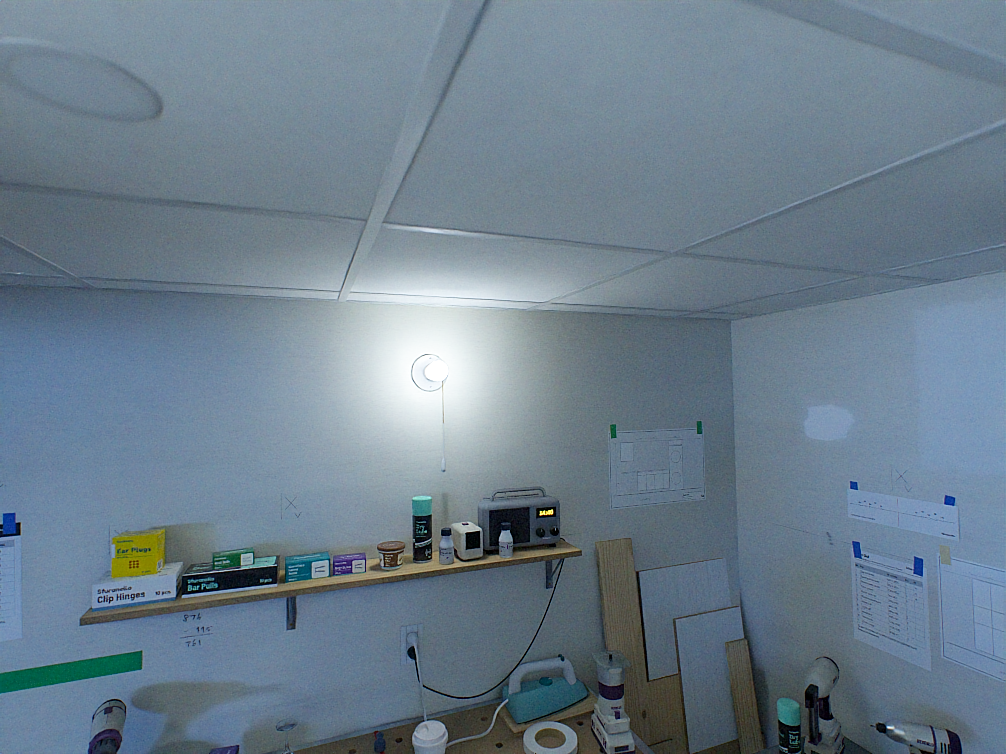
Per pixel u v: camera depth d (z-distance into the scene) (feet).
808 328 5.879
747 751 6.057
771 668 6.336
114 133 1.870
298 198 2.503
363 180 2.306
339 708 5.004
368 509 5.177
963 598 4.497
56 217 2.714
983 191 2.538
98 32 1.357
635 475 6.302
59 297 4.360
